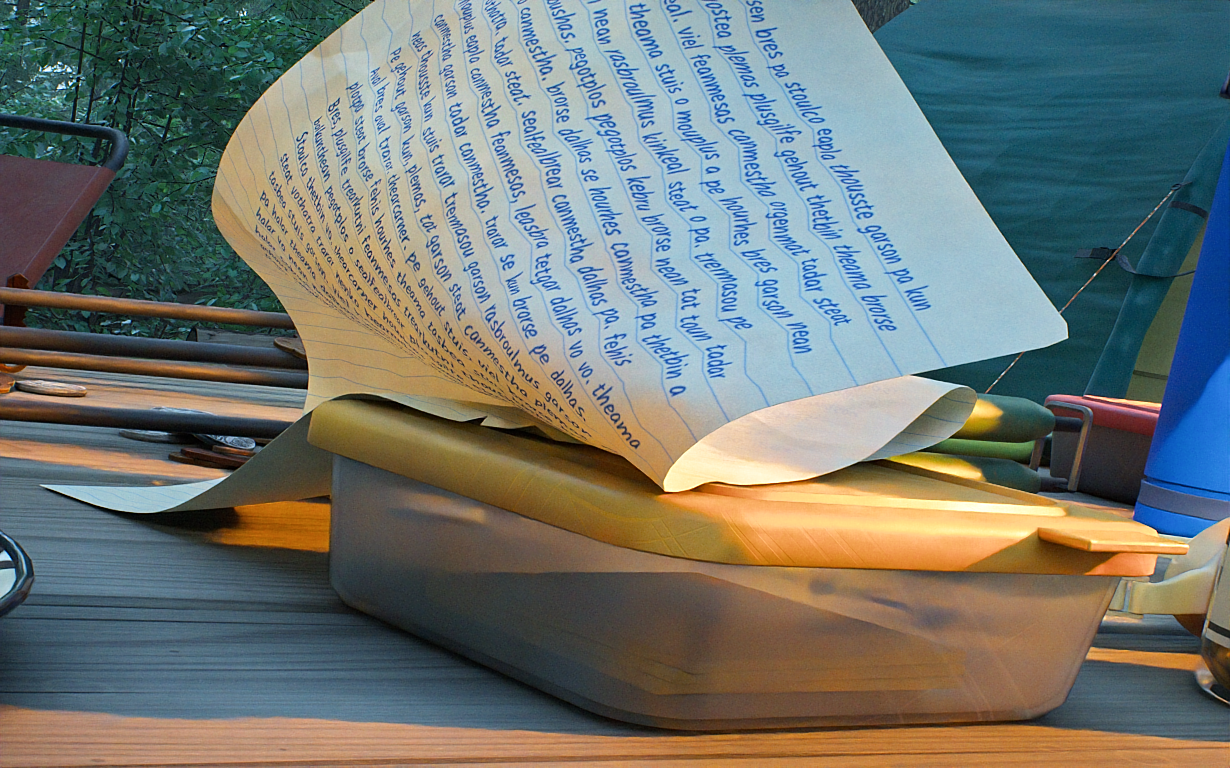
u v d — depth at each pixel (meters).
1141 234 4.577
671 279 0.384
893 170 0.397
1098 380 4.422
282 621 0.433
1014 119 5.168
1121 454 0.985
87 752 0.315
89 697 0.348
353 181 0.464
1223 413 0.846
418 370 0.596
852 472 0.462
